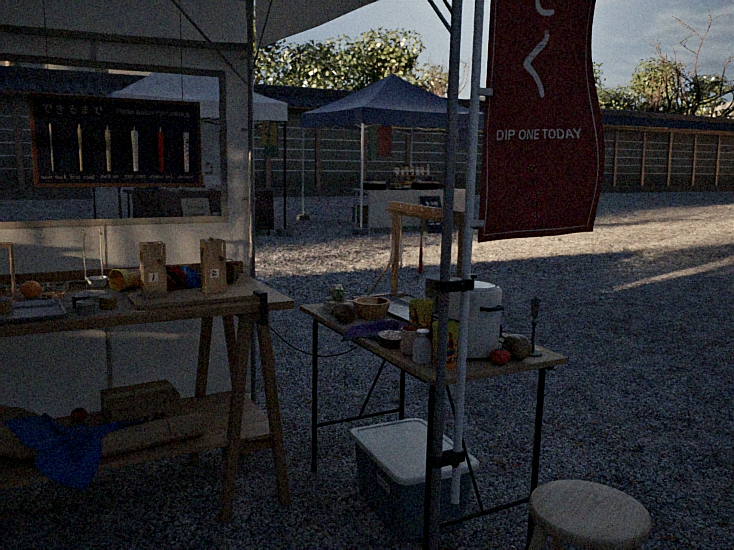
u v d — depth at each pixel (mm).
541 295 6297
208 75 2675
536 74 1599
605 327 5162
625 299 6214
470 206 1549
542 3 1579
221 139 2739
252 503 2460
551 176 1649
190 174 2667
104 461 2132
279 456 2388
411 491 2179
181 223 2720
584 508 1632
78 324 1952
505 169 1594
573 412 3415
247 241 2847
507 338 1992
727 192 27589
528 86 1591
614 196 22782
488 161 1567
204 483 2596
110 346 2667
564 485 1739
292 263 7686
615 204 18796
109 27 2503
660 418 3356
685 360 4345
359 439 2436
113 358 2688
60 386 2618
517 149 1601
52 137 2408
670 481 2708
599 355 4412
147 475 2661
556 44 1611
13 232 2425
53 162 2423
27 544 2180
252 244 2824
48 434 2154
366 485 2457
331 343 4553
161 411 2417
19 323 1900
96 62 2470
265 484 2603
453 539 2254
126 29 2533
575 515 1598
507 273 7338
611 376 4007
